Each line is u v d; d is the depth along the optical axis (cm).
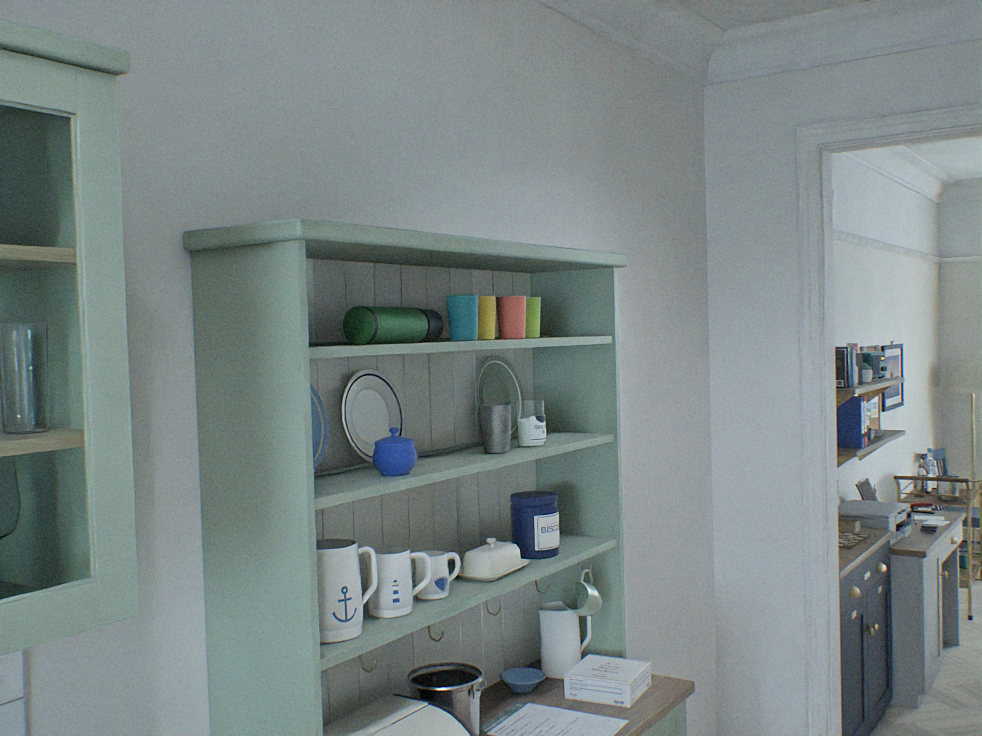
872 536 448.9
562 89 296.8
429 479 199.0
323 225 169.1
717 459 392.6
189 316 182.5
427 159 242.0
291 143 204.1
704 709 386.9
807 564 372.5
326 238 169.9
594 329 268.2
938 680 507.0
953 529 526.1
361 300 219.4
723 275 387.8
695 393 380.6
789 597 379.4
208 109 186.3
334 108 214.8
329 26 213.6
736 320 385.7
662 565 354.9
